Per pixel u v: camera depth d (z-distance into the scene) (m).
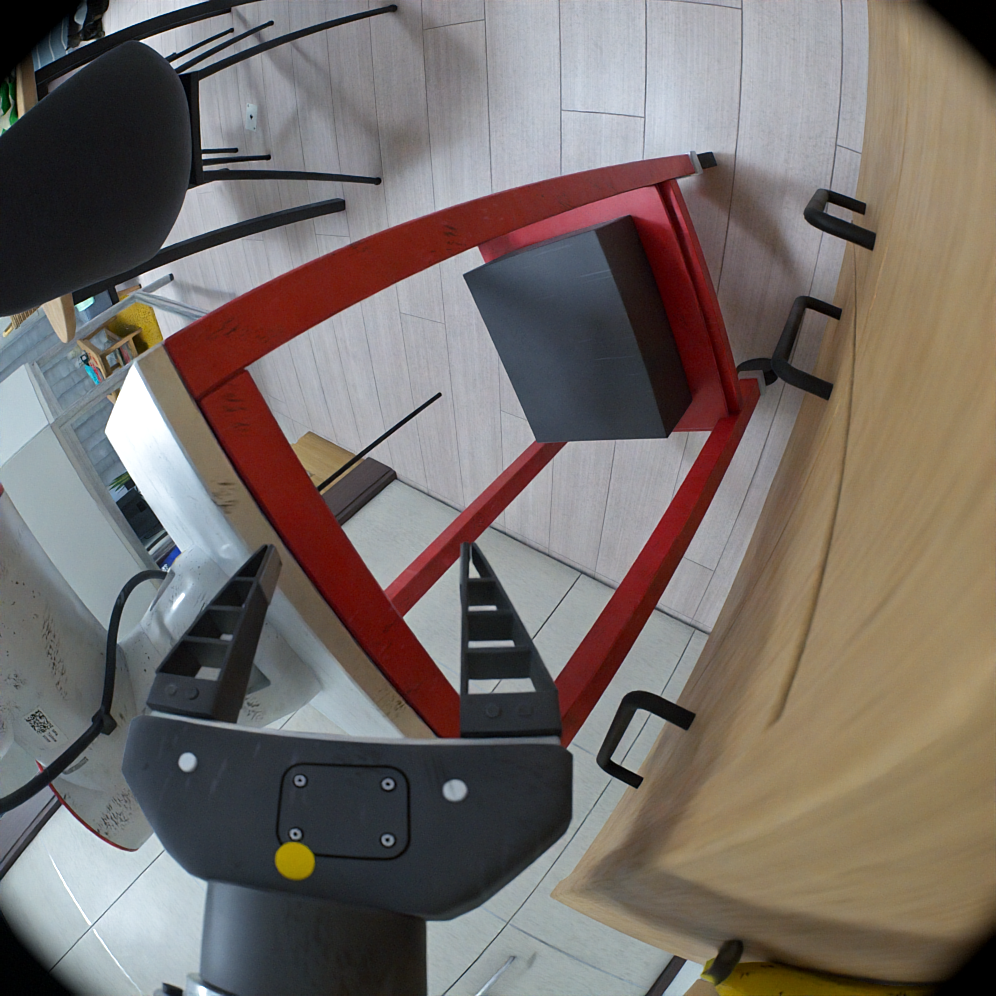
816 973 0.112
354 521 1.579
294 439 2.056
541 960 0.722
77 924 0.577
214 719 0.129
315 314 0.221
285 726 1.105
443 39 0.662
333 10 0.685
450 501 1.615
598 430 0.665
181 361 0.177
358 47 0.743
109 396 2.661
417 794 0.109
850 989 0.093
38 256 0.432
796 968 0.118
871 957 0.067
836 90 0.409
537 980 0.687
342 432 1.763
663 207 0.516
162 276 1.973
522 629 0.158
